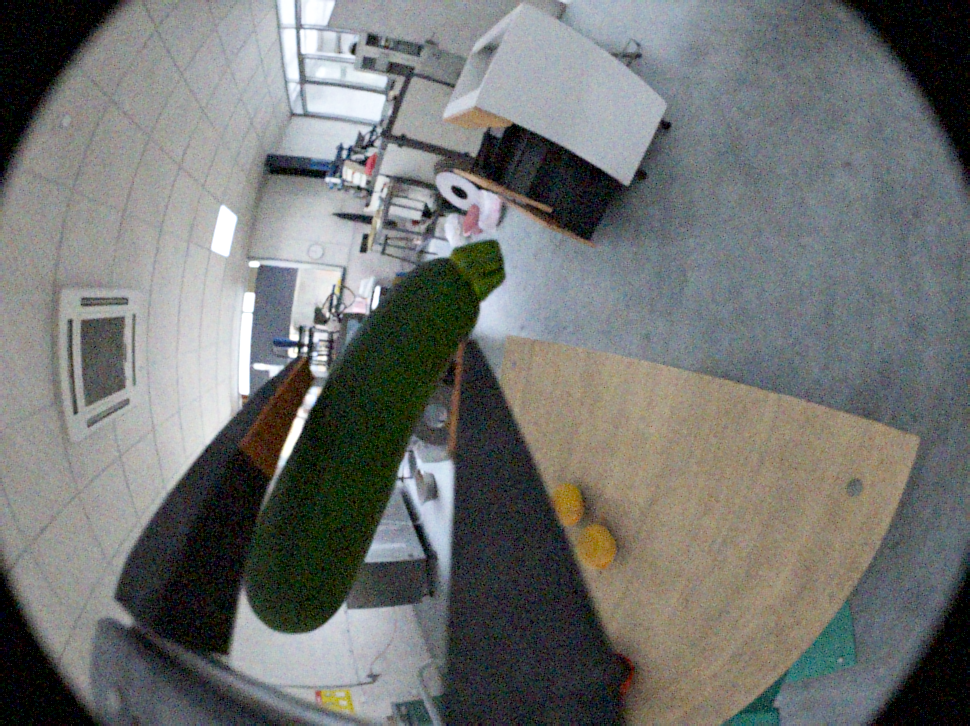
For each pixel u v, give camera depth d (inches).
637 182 42.95
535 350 19.23
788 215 20.77
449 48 69.30
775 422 6.61
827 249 16.90
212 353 117.55
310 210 156.50
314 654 100.97
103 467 33.82
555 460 16.55
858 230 12.52
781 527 5.64
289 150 137.67
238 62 46.72
